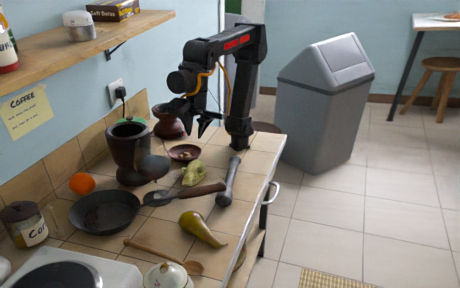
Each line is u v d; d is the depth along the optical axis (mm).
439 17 2575
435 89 3007
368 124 2875
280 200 2121
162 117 1333
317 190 2189
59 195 1115
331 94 1954
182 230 958
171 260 854
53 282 742
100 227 980
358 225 1926
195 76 925
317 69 1956
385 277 1648
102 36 899
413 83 3030
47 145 1039
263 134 1392
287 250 1792
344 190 2179
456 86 2951
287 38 3140
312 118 2111
